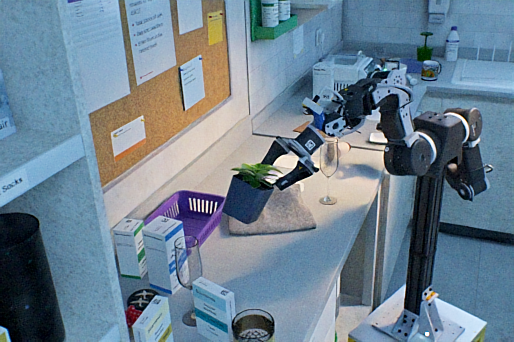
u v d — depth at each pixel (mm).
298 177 1245
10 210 825
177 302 1339
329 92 2624
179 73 1689
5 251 687
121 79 1426
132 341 1224
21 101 720
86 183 738
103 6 1321
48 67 677
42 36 660
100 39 1327
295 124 2380
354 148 2131
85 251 798
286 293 1356
